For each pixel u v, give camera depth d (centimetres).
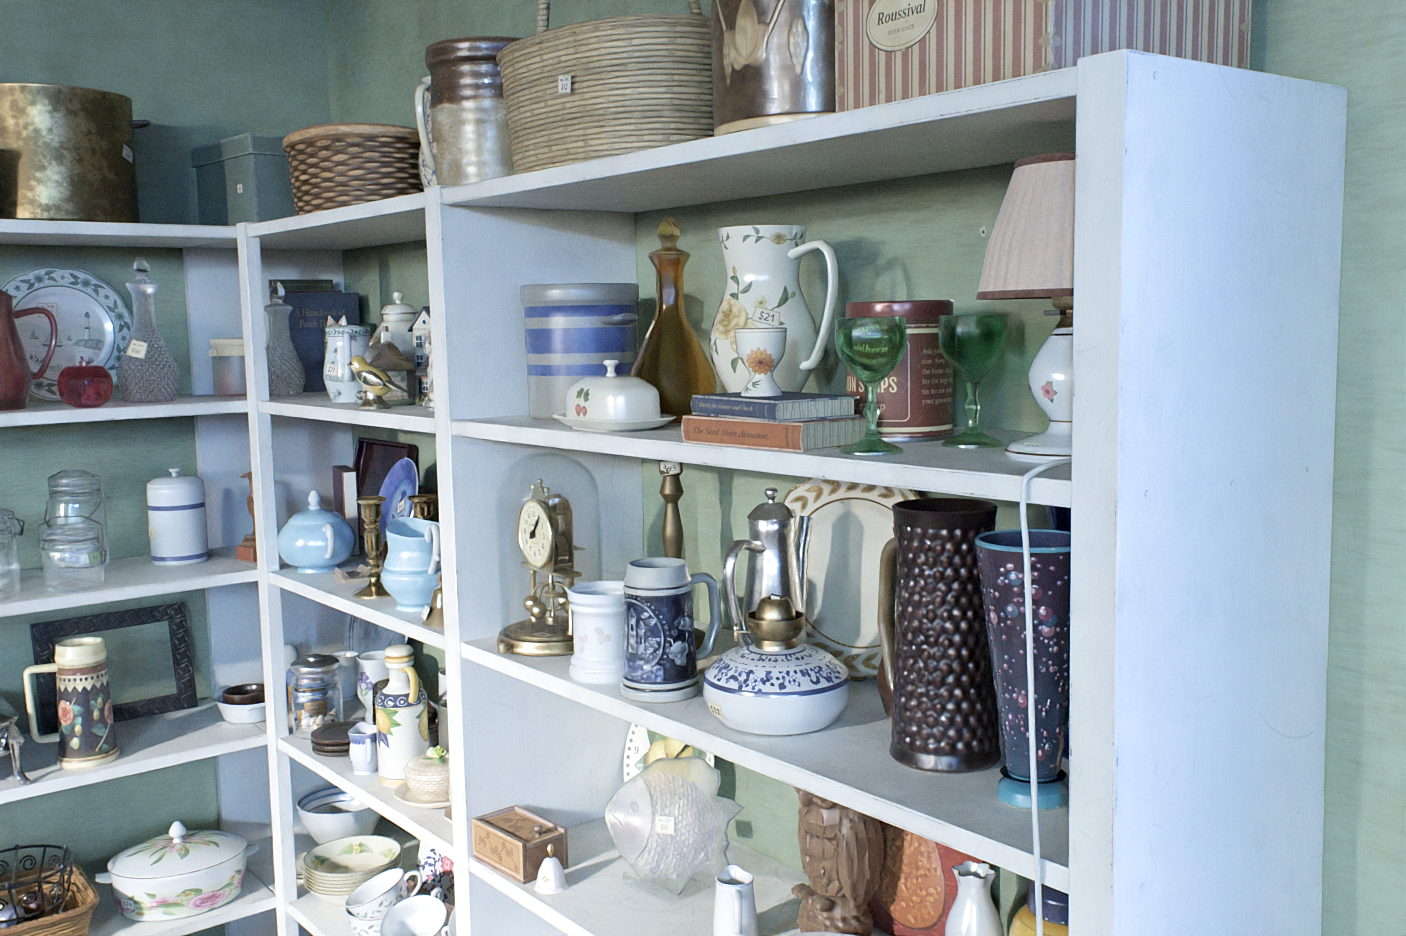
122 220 206.5
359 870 225.2
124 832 237.6
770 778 165.6
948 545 112.8
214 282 238.1
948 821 104.2
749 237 133.7
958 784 112.2
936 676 114.1
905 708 116.2
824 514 151.6
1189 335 92.4
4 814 225.4
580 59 140.2
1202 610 96.1
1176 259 90.7
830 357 150.6
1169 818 95.4
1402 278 101.3
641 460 181.4
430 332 182.2
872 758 119.2
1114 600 89.6
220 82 238.1
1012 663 104.8
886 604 123.8
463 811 168.6
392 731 193.6
